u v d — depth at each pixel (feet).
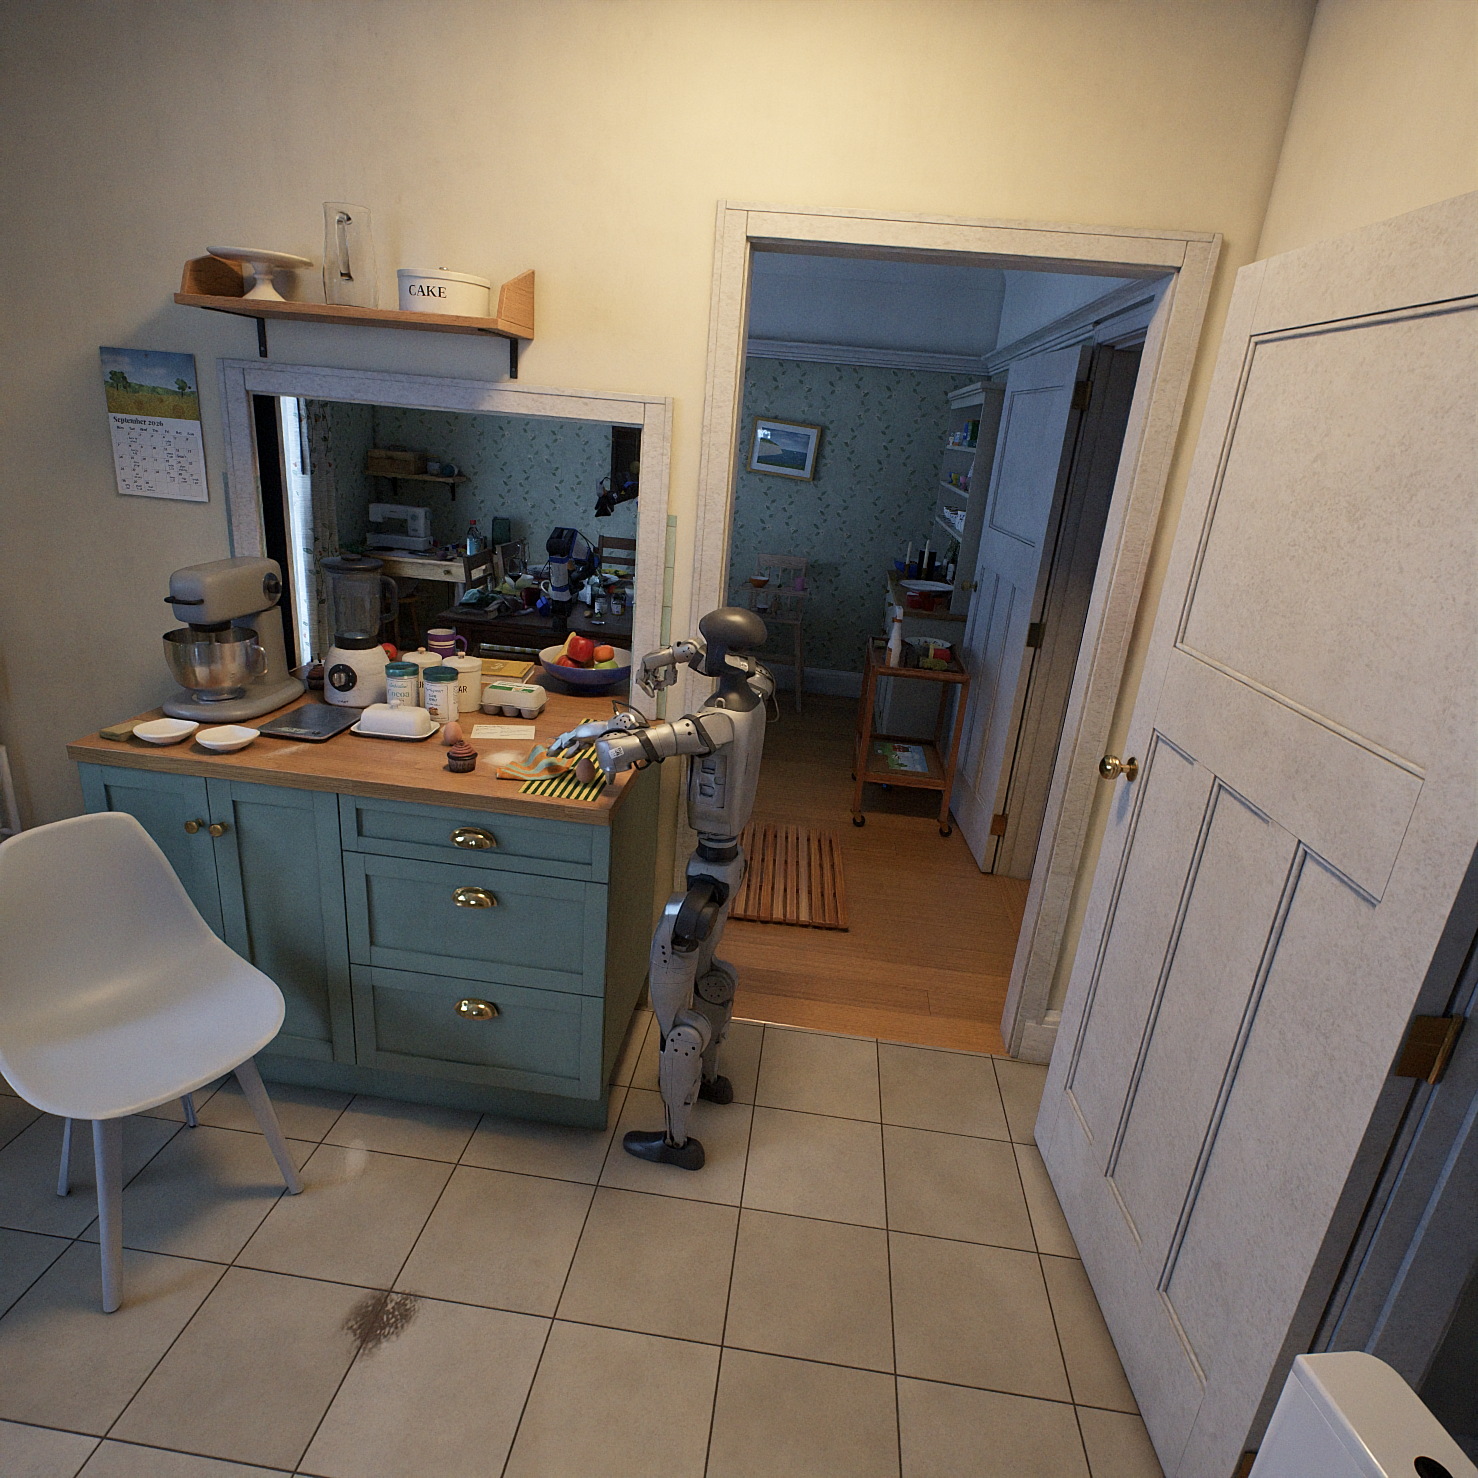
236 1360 5.426
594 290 6.981
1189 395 6.769
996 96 6.302
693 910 6.355
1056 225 6.460
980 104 6.327
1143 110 6.237
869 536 19.049
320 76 6.714
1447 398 3.813
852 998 9.415
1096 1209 6.392
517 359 7.198
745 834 12.664
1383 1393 3.500
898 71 6.317
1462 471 3.699
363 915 6.703
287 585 8.314
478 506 19.741
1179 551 5.987
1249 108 6.169
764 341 17.788
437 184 6.862
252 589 7.251
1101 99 6.242
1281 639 4.840
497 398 7.268
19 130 7.059
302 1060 7.504
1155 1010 5.824
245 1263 6.027
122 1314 5.633
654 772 7.798
